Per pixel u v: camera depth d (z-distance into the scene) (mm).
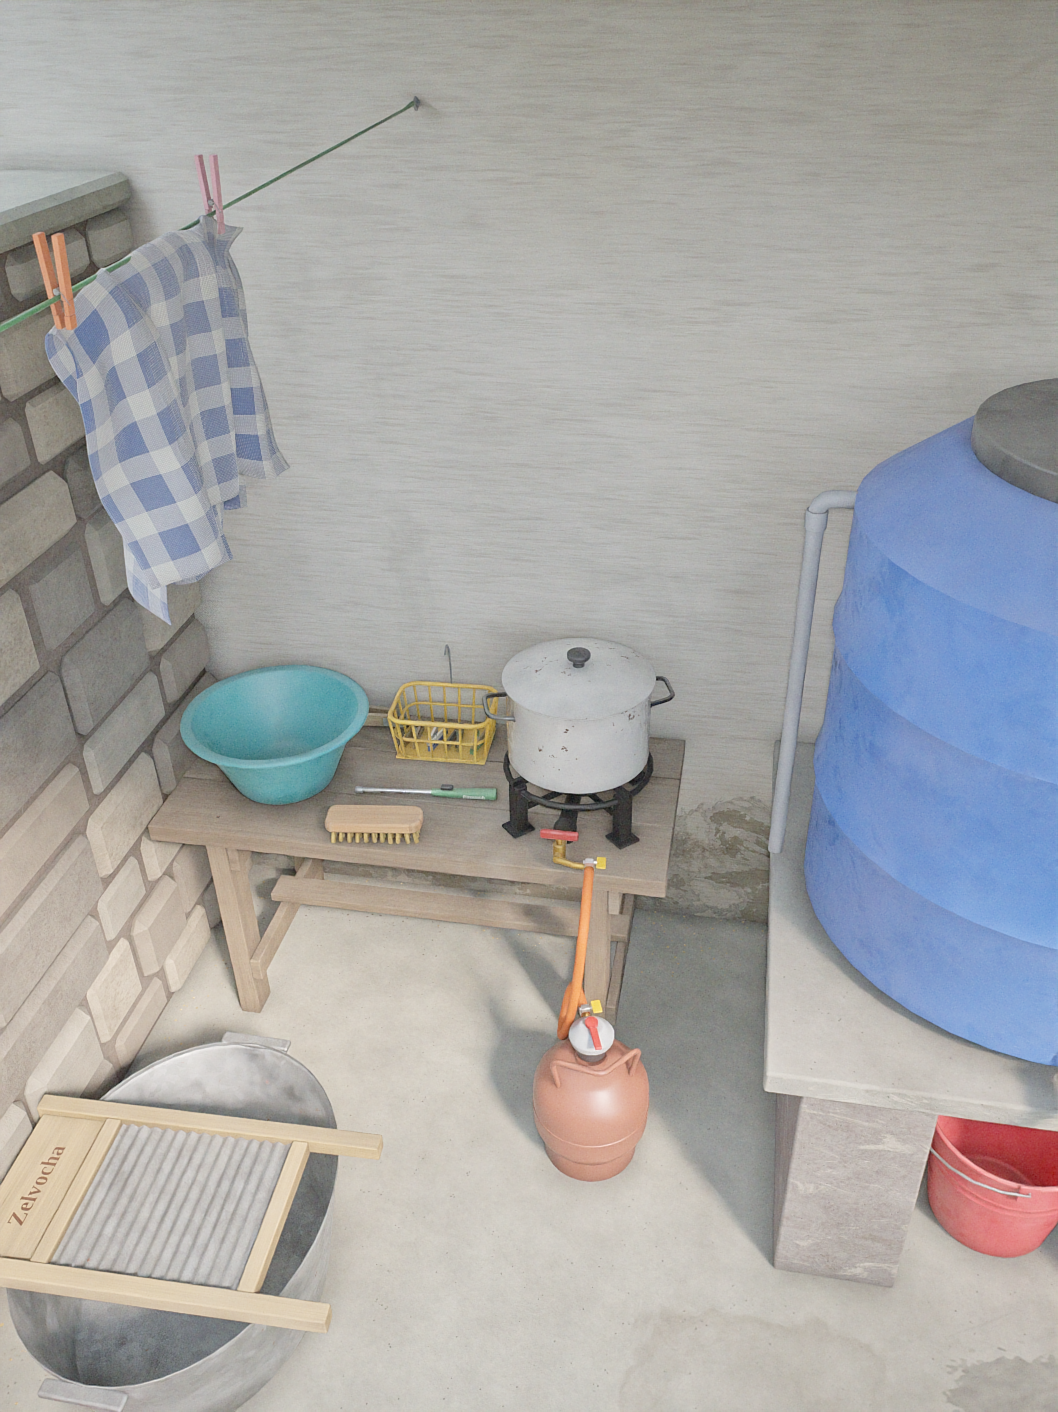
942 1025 1628
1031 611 1300
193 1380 1581
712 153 1763
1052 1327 1811
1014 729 1359
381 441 2117
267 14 1772
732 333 1900
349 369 2054
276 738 2300
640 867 2001
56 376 1831
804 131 1724
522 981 2435
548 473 2090
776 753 2240
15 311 1717
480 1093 2200
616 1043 2022
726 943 2517
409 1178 2051
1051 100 1647
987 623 1328
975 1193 1819
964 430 1565
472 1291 1876
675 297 1886
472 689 2374
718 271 1852
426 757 2270
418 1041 2307
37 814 1863
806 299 1850
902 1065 1615
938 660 1402
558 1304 1856
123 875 2161
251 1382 1705
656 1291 1871
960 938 1542
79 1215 1722
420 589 2270
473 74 1765
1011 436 1434
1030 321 1807
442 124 1810
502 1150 2095
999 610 1317
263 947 2321
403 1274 1903
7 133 1942
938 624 1386
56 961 1959
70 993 1983
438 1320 1838
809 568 1675
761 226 1805
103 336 972
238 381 1209
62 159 1948
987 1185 1767
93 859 2023
